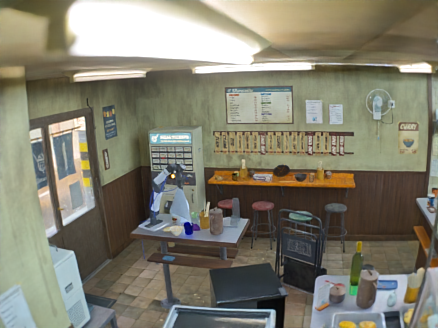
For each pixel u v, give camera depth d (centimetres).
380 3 56.7
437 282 99.3
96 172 445.0
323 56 266.4
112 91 468.9
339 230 486.8
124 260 468.9
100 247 457.7
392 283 208.2
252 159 500.3
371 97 436.2
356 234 481.0
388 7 59.2
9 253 139.5
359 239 479.8
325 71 446.4
